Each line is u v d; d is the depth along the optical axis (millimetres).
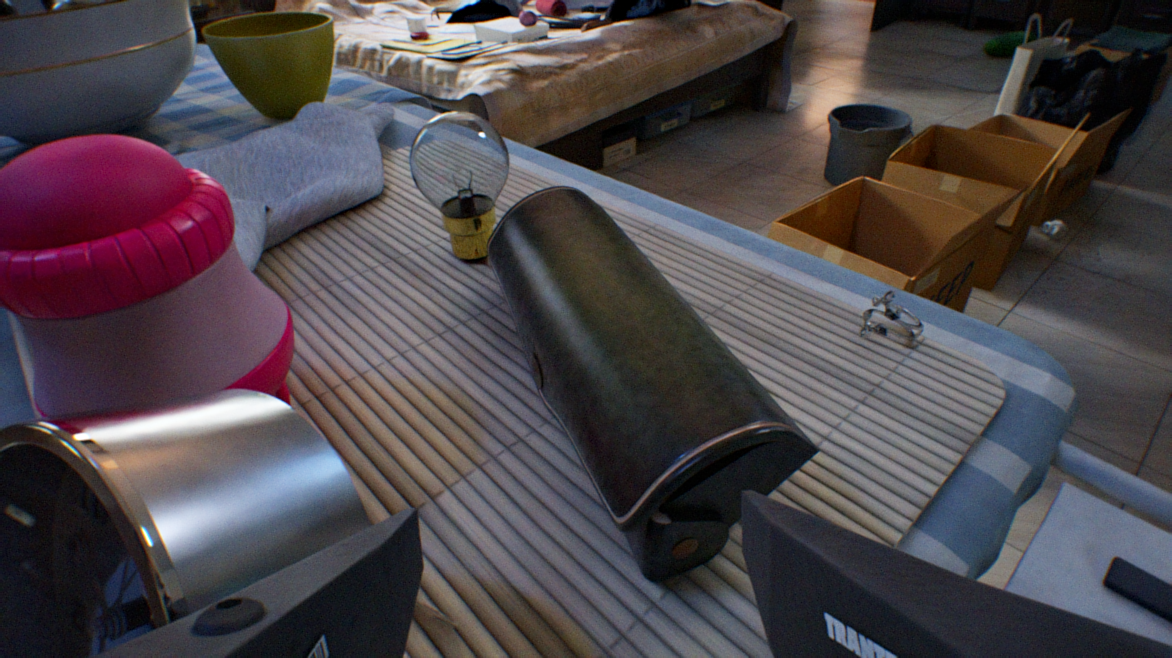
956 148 2135
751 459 159
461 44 2544
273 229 332
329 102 570
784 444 160
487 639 162
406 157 441
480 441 219
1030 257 2022
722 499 164
